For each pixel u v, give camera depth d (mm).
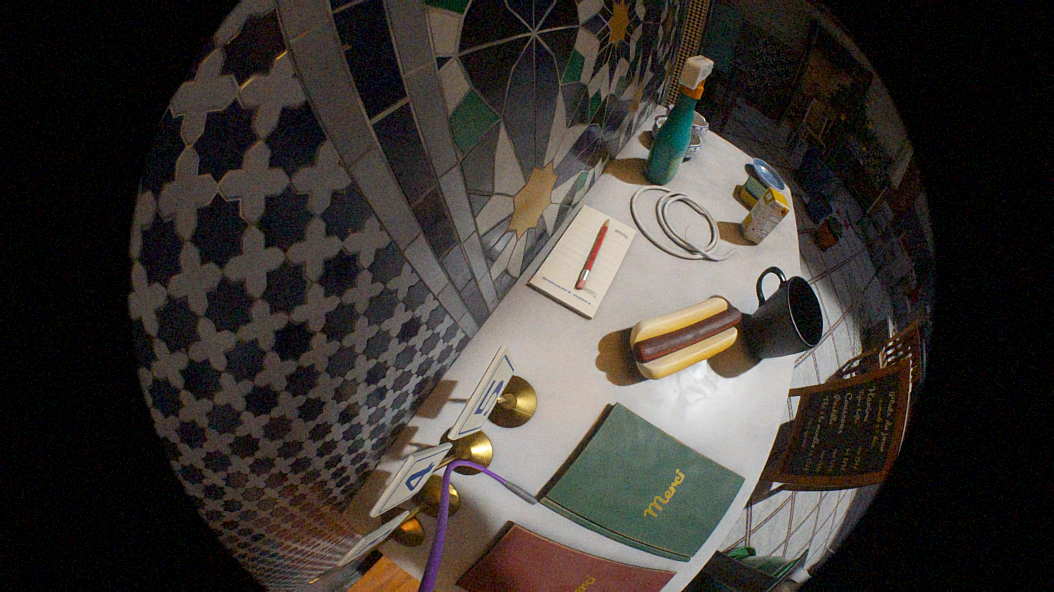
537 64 126
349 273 101
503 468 222
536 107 155
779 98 2383
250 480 51
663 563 148
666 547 154
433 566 52
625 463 211
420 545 169
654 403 247
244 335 55
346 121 63
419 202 120
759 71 2290
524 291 307
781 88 2184
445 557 164
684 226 351
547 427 241
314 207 70
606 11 132
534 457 227
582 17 120
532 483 214
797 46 1153
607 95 240
